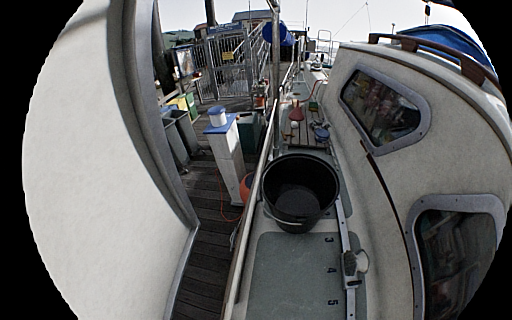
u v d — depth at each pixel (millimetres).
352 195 534
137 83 70
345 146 710
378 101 473
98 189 63
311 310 276
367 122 548
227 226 1634
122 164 87
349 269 297
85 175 50
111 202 77
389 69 379
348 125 700
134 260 102
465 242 88
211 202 1870
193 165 2382
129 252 96
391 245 303
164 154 129
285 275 363
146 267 124
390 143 388
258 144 2719
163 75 2820
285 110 1140
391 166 379
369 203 457
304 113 988
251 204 208
